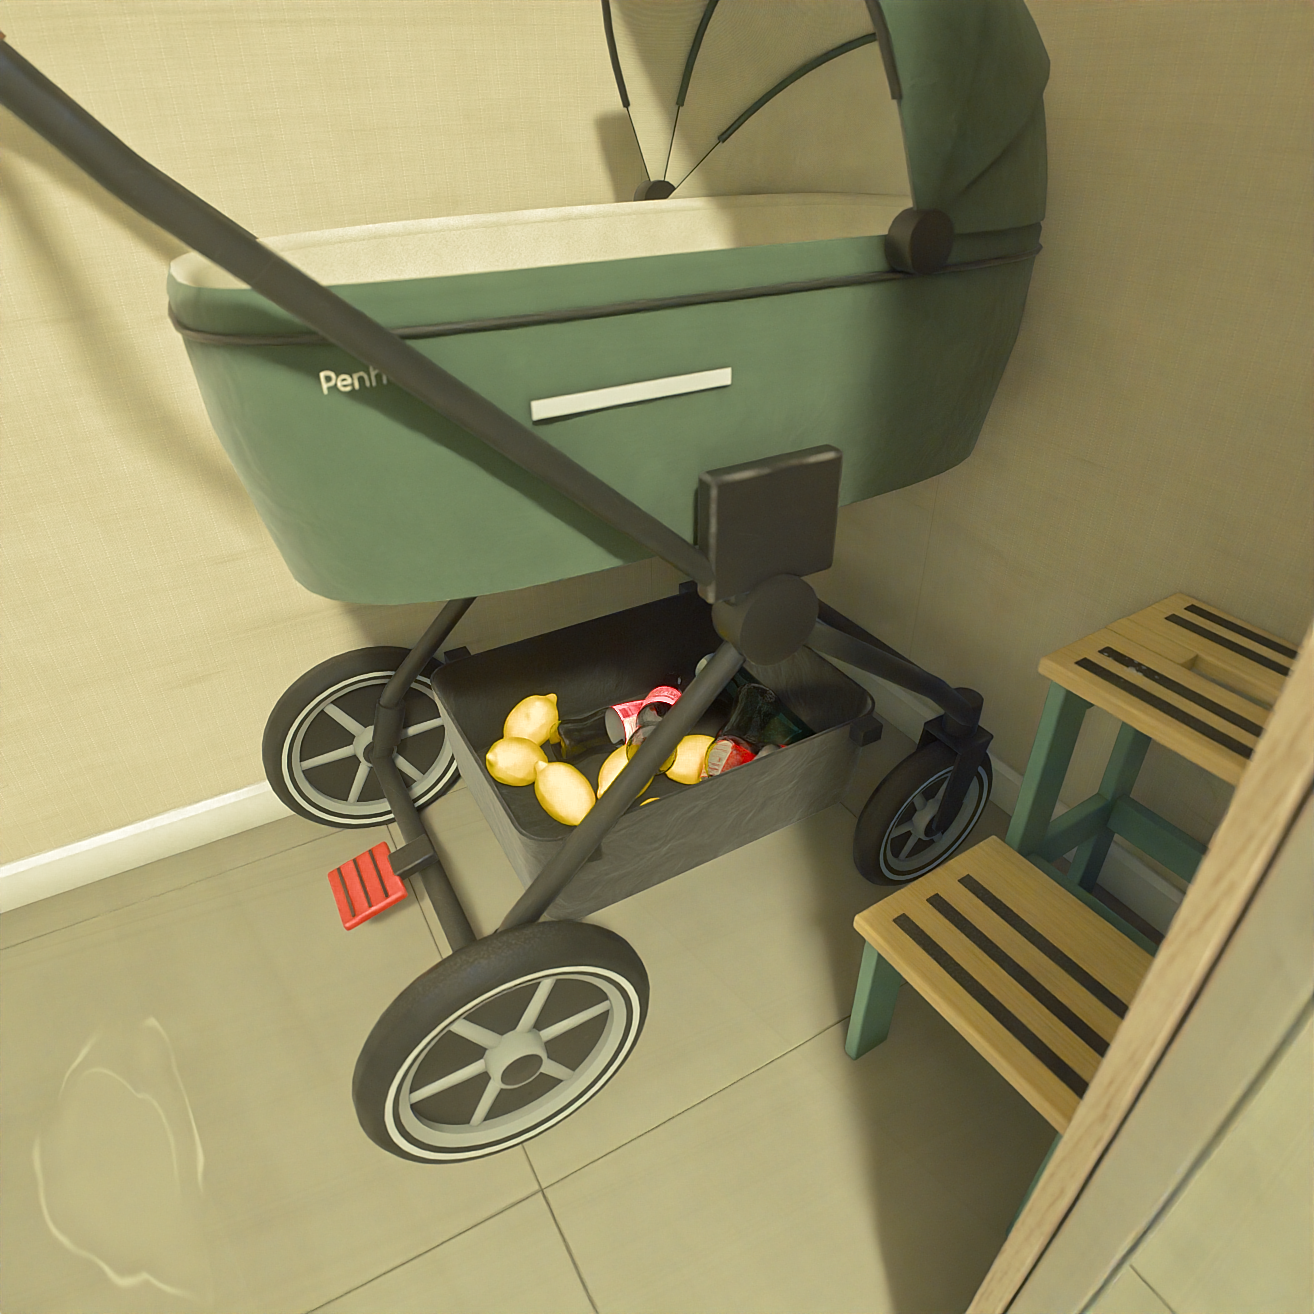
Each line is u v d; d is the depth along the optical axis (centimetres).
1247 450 80.2
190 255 67.0
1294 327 73.3
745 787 91.1
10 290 80.9
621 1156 82.9
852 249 63.6
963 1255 74.2
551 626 134.0
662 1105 87.4
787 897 110.6
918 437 78.7
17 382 84.8
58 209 79.8
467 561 63.1
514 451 54.4
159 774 112.9
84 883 113.4
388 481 57.4
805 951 103.4
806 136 95.5
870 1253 74.8
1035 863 88.2
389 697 108.0
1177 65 74.9
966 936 78.0
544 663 113.3
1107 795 95.3
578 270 54.5
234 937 106.2
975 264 70.3
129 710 106.9
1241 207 74.1
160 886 113.4
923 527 123.1
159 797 114.5
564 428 59.4
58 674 100.4
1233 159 73.4
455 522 60.7
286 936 106.3
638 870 89.6
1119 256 85.8
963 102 60.2
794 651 75.2
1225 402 80.7
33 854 108.9
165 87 79.4
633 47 84.7
